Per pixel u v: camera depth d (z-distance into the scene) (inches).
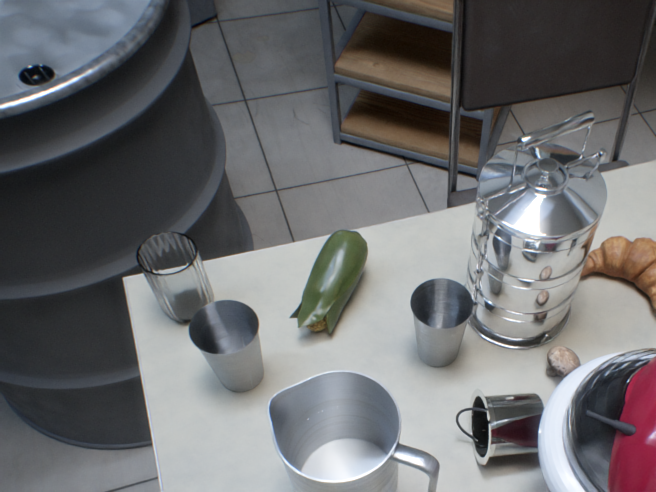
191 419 32.15
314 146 84.53
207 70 90.09
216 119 53.45
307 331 35.03
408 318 35.83
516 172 29.72
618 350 35.56
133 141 41.54
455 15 46.76
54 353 50.48
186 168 46.75
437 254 38.17
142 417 59.82
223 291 35.99
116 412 58.22
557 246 29.10
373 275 37.14
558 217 28.78
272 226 77.66
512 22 47.75
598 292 37.44
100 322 49.06
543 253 29.37
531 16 47.86
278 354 34.23
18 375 52.97
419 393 33.56
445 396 33.56
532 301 32.15
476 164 81.52
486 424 32.41
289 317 34.73
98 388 54.91
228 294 35.91
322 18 72.12
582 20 49.21
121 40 38.20
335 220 78.72
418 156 82.79
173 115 43.91
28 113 36.29
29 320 47.17
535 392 33.98
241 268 36.83
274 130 85.46
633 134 88.92
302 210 79.17
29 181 38.88
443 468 31.60
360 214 79.43
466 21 47.04
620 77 53.42
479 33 47.58
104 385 53.74
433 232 38.97
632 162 86.32
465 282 37.08
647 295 37.51
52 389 53.31
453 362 34.60
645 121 90.27
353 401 28.15
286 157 83.28
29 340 48.99
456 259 38.06
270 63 91.66
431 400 33.40
